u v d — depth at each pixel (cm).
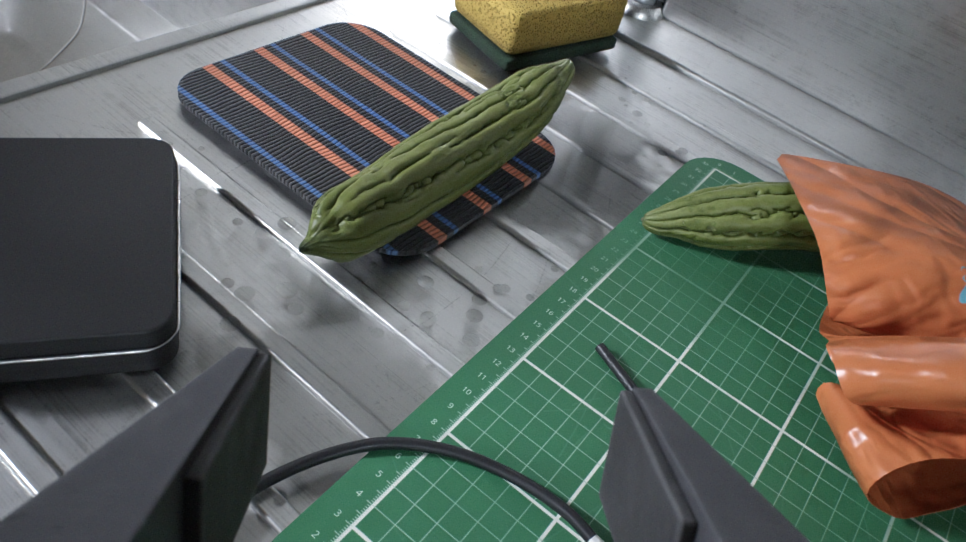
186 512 8.0
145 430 8.3
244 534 24.3
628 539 10.0
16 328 24.8
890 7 47.2
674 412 10.6
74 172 30.3
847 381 27.7
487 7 46.2
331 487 25.2
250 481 10.3
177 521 7.8
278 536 23.7
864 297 32.6
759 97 51.3
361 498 25.2
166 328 26.3
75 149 31.2
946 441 27.8
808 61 51.9
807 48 51.5
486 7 46.3
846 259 32.9
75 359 25.8
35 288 26.0
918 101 48.8
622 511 10.5
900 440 27.3
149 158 31.7
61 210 28.8
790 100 51.9
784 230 36.4
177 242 29.9
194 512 8.0
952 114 47.9
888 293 32.3
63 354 25.4
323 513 24.5
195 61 41.8
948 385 25.8
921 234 34.0
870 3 47.8
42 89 37.6
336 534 24.1
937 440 27.8
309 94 40.5
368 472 25.9
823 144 48.7
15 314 25.2
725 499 8.5
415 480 26.0
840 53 50.3
